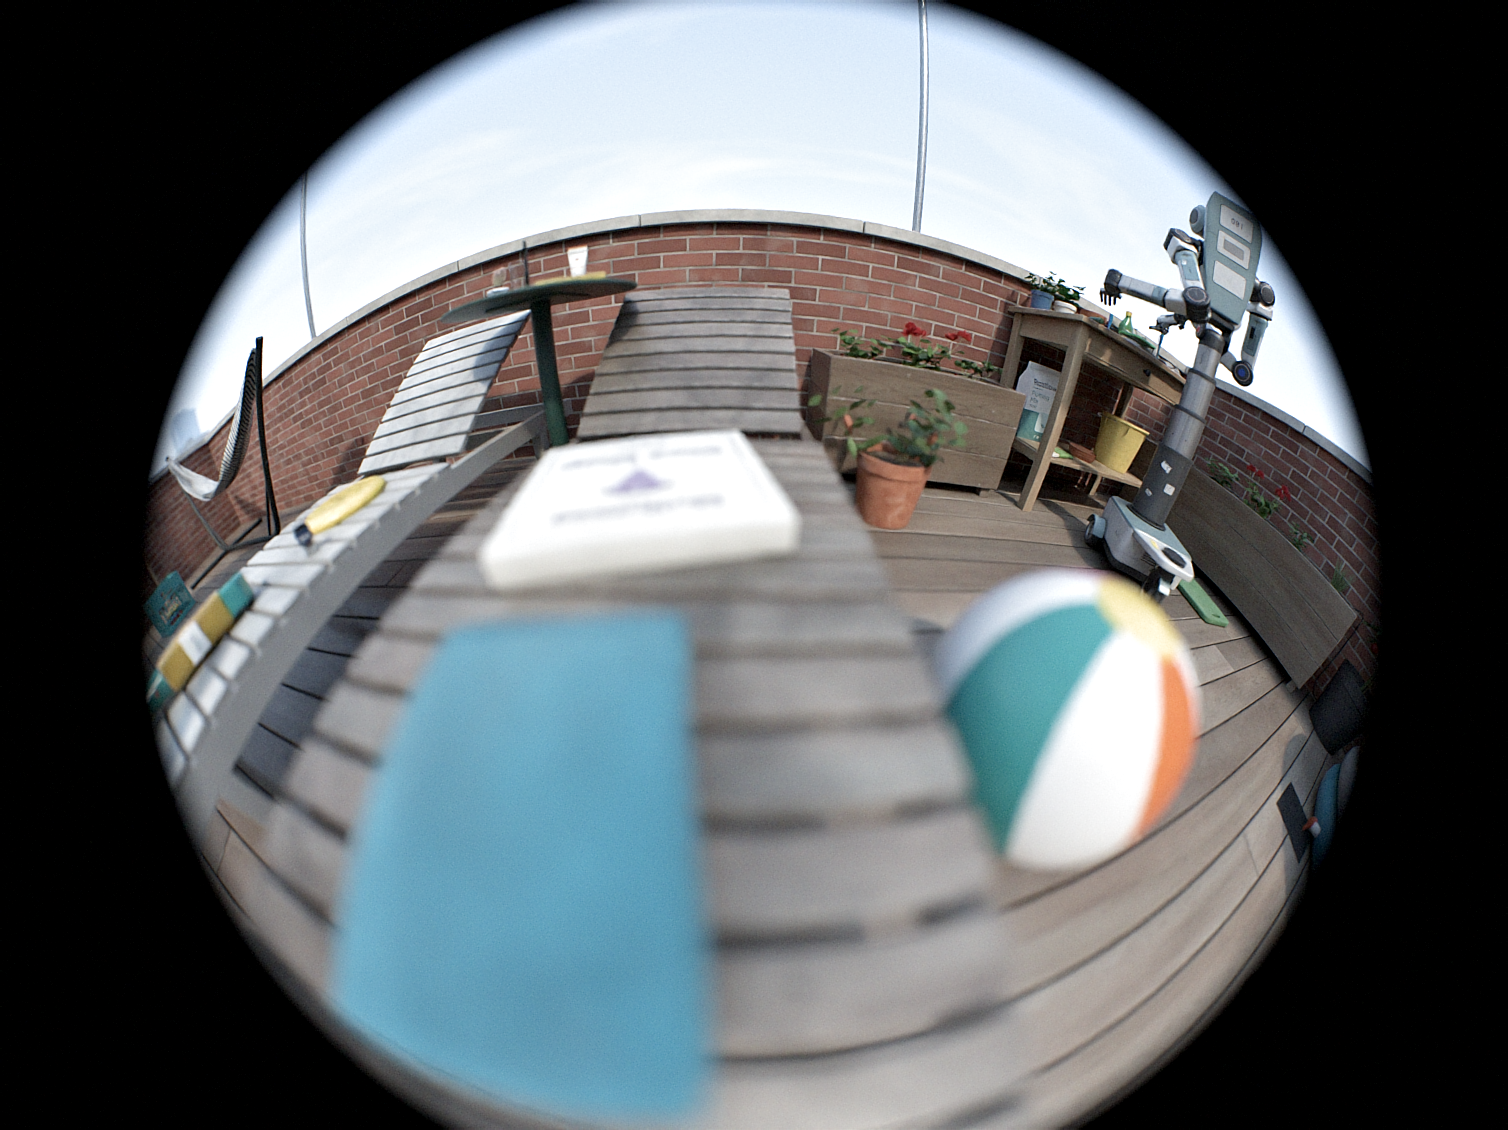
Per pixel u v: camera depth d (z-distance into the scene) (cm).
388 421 85.0
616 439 161.0
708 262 112.0
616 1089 5.9
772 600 37.5
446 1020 6.0
